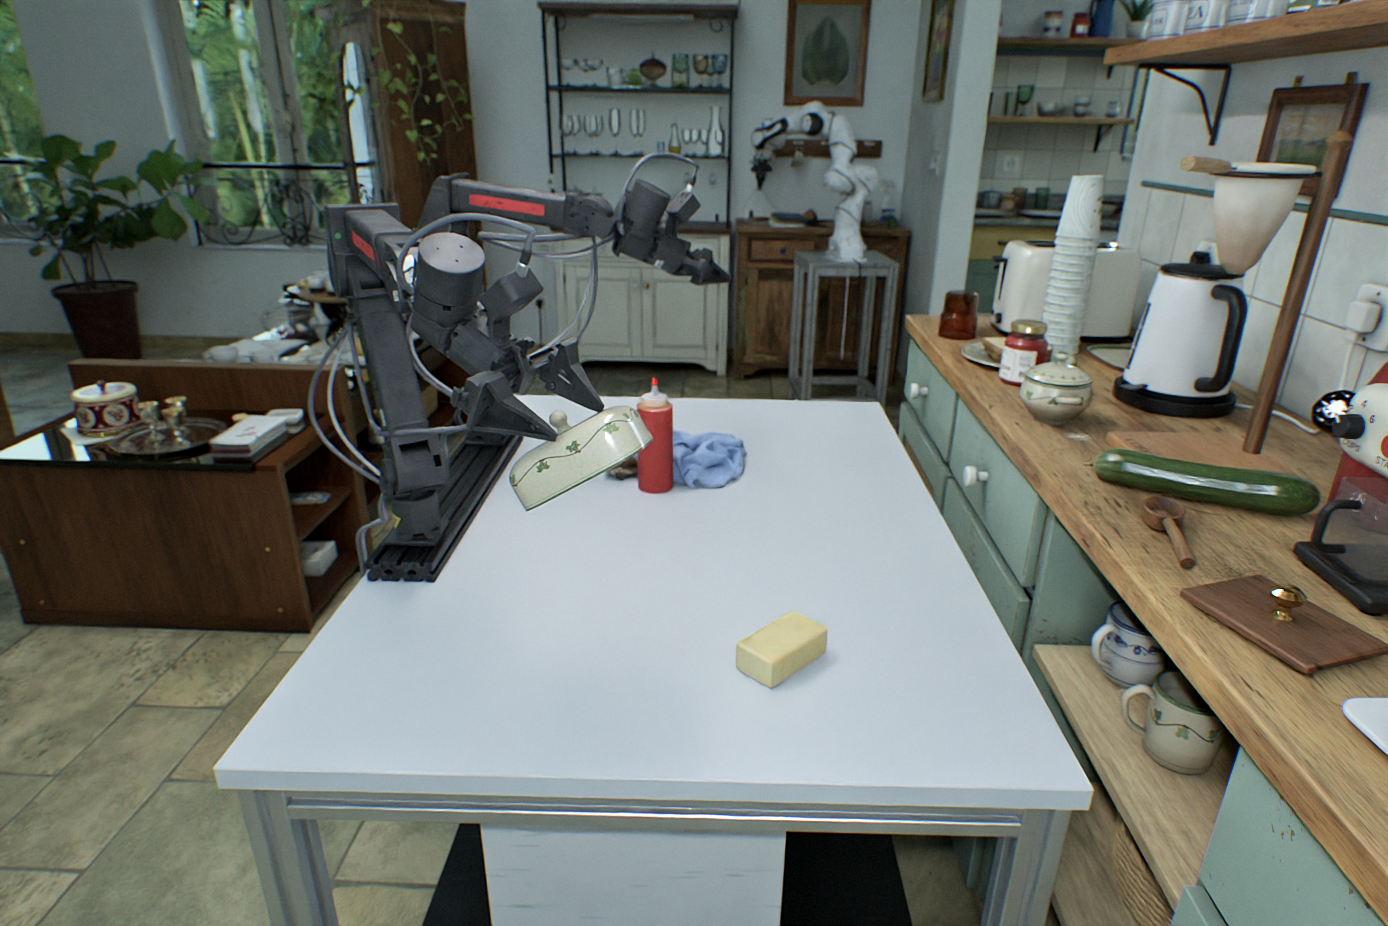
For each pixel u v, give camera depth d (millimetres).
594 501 1347
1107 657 1118
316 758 801
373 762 797
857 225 3713
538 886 1086
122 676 2110
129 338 4697
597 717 862
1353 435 790
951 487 1586
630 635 999
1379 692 678
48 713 1977
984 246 4122
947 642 996
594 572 1137
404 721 852
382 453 3051
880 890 1279
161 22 4506
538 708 873
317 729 839
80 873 1566
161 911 1492
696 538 1233
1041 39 4081
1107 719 1053
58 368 4613
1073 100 4372
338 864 1592
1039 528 1162
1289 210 980
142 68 4477
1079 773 797
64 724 1942
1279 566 870
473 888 1272
